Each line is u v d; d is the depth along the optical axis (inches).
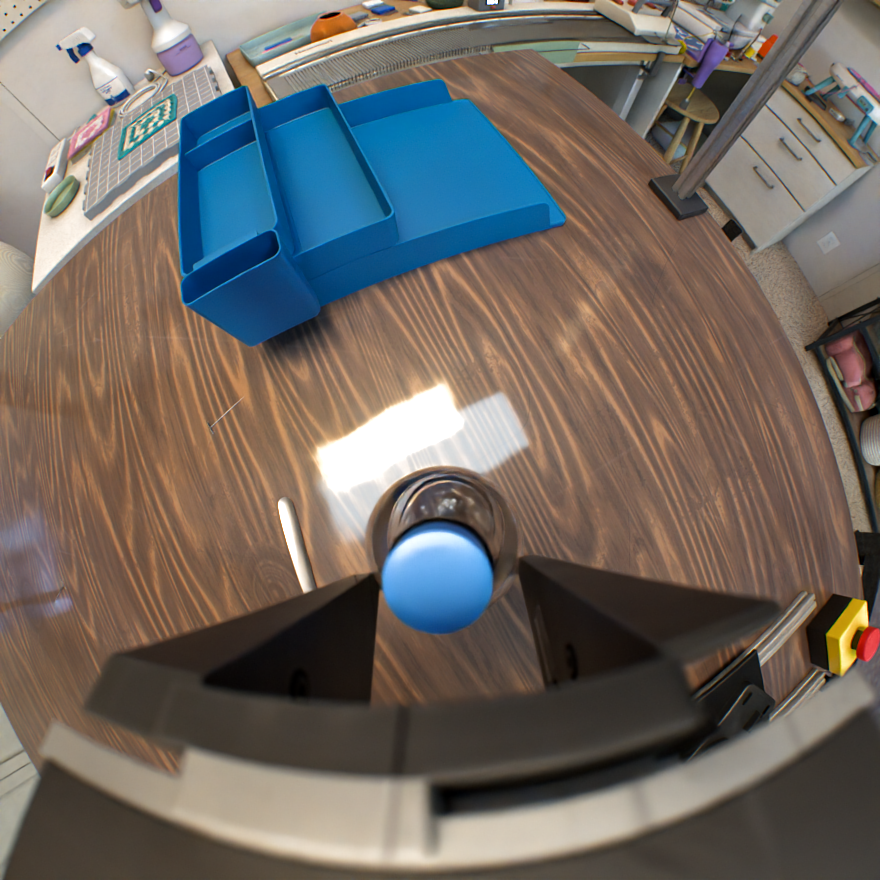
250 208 9.16
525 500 11.10
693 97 33.08
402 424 11.45
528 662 10.37
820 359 42.85
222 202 9.25
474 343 11.78
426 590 3.14
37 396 11.88
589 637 2.04
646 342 11.77
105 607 10.52
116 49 13.09
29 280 16.15
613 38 17.61
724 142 8.44
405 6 20.61
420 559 3.18
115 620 10.45
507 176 12.56
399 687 10.29
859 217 29.85
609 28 18.05
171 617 10.55
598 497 11.08
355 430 11.44
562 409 11.47
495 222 11.00
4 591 10.38
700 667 10.07
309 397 11.60
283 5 18.29
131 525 11.03
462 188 12.47
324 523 11.06
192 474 11.29
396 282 12.12
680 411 11.42
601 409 11.46
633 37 17.91
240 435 11.46
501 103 13.61
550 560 4.08
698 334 11.82
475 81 13.94
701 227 12.57
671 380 11.58
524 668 10.34
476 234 11.37
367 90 13.91
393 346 11.80
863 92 13.05
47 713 9.37
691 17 18.85
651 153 13.21
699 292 12.08
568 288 12.05
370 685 3.64
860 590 10.02
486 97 13.69
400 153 12.81
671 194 12.28
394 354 11.76
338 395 11.60
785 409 11.39
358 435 11.42
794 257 48.25
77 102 14.81
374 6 20.50
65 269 12.92
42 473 11.33
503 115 13.45
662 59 20.07
